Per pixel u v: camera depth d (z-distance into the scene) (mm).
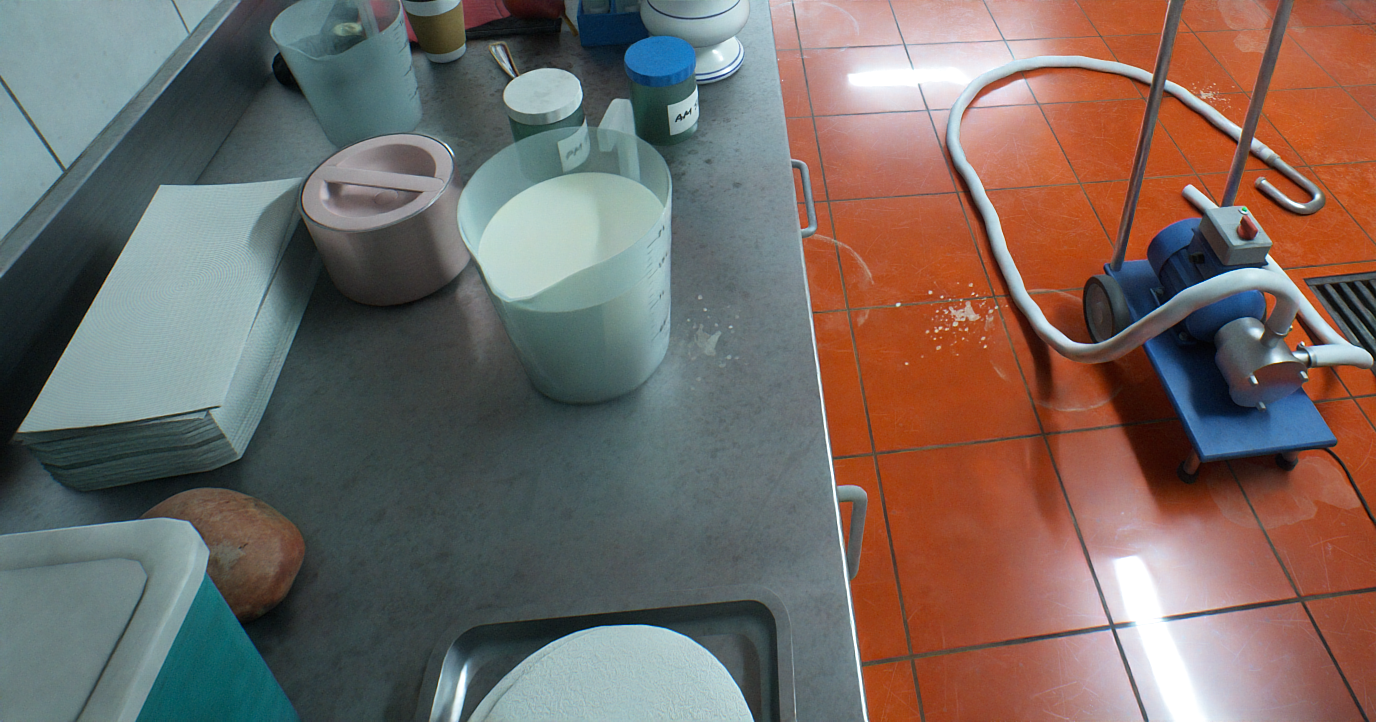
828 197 2080
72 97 678
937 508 1458
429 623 508
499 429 612
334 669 487
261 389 611
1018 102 2433
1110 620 1324
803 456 608
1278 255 1986
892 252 1943
